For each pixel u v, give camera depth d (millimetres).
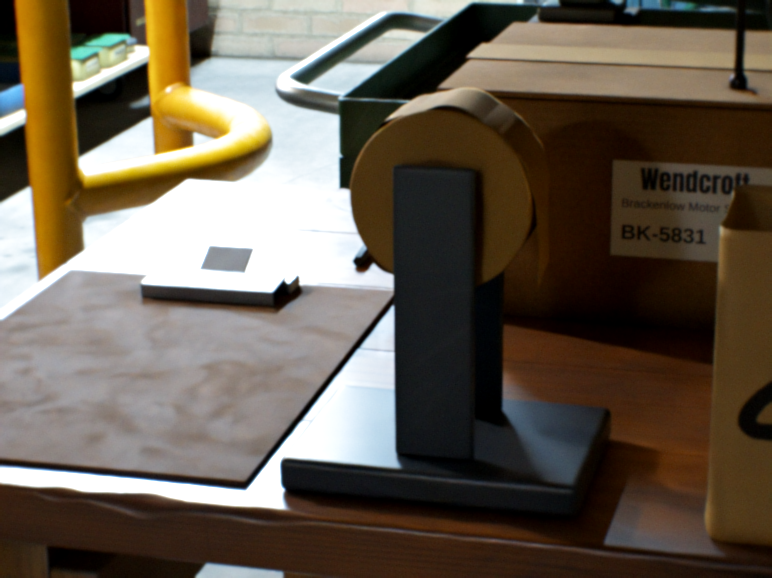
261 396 1067
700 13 1946
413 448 942
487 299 982
